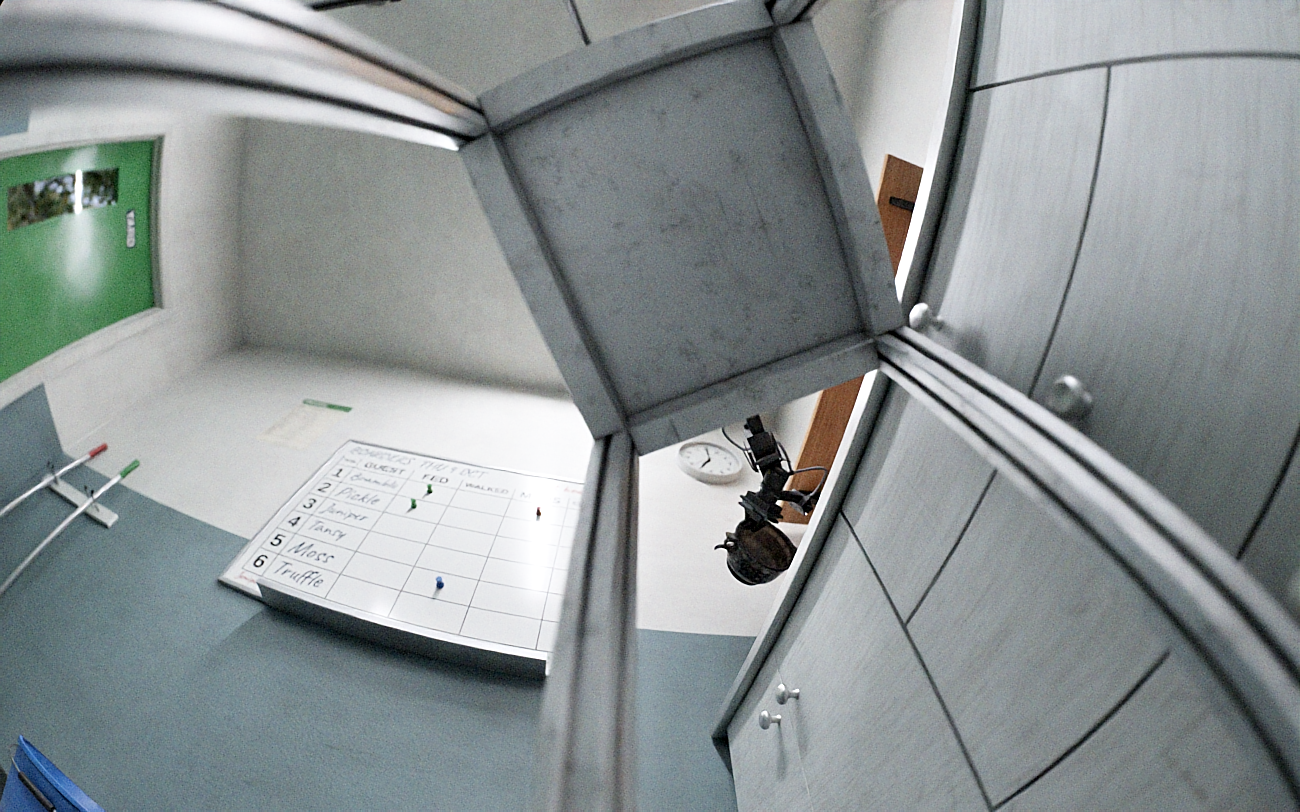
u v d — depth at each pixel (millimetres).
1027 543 300
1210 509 148
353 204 1949
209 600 793
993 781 248
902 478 498
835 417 1530
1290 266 90
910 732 370
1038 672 251
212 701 581
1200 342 163
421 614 1032
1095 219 248
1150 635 169
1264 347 115
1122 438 225
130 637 558
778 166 419
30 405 629
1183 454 173
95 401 1041
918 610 419
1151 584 141
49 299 690
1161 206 183
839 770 462
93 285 950
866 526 556
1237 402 135
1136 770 137
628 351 496
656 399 521
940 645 371
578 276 458
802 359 485
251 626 799
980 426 299
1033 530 296
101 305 1030
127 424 1183
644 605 1272
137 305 1281
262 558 982
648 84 378
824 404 1507
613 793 173
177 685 554
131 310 1245
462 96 304
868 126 1767
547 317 437
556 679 234
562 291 439
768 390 482
